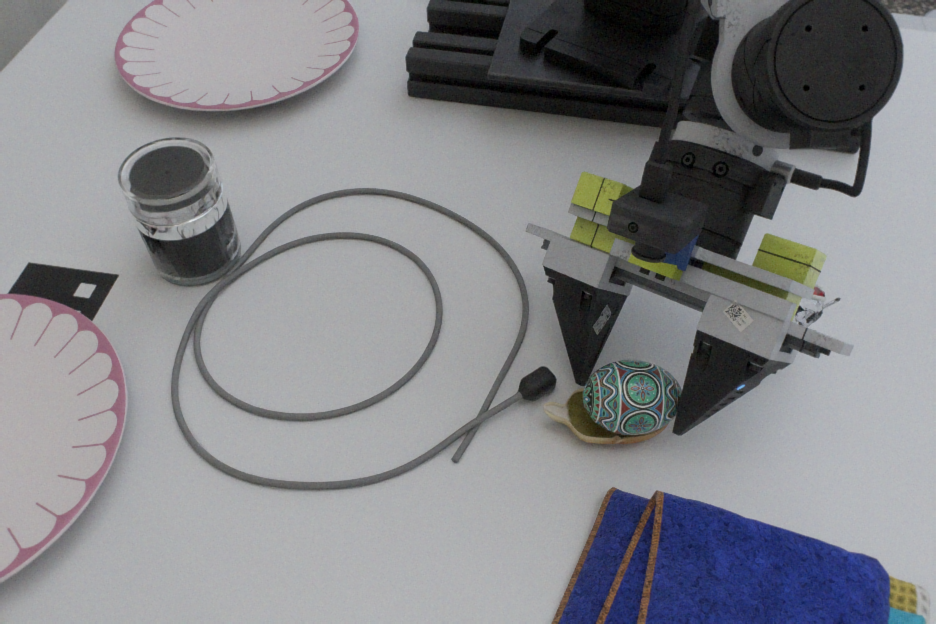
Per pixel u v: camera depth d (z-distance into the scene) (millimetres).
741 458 473
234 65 705
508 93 665
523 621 414
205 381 506
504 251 570
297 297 549
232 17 750
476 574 430
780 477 465
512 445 478
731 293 417
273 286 555
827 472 467
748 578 392
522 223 593
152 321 536
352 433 483
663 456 474
